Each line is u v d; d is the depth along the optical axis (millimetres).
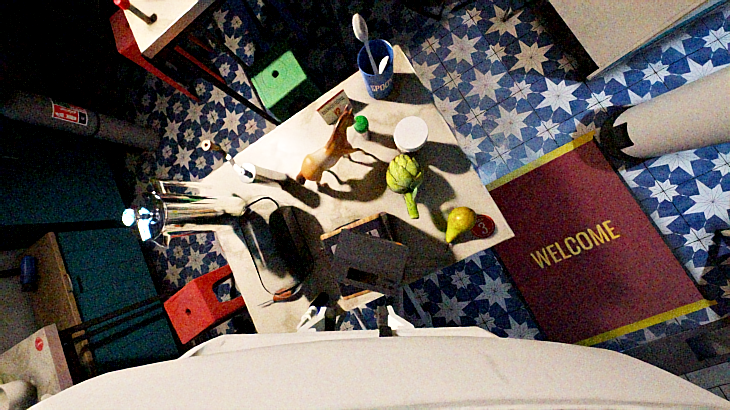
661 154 869
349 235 272
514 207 1054
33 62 1767
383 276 272
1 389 693
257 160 542
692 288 898
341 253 269
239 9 1024
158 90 1614
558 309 1004
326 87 1301
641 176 948
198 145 1516
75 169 1404
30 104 1038
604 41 859
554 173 1019
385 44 382
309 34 1335
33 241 1262
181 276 1527
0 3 1652
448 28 1147
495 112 1087
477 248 423
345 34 1280
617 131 915
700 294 892
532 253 1033
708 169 898
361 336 112
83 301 1179
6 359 764
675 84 928
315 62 1321
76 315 1124
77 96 1823
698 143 740
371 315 1210
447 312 1119
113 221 1471
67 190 1320
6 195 1103
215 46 1500
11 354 758
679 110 730
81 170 1430
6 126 1221
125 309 943
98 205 1420
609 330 959
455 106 1131
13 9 1707
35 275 1179
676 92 758
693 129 713
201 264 1489
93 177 1470
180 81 1519
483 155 1095
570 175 1004
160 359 1345
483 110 1100
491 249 1078
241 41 1450
